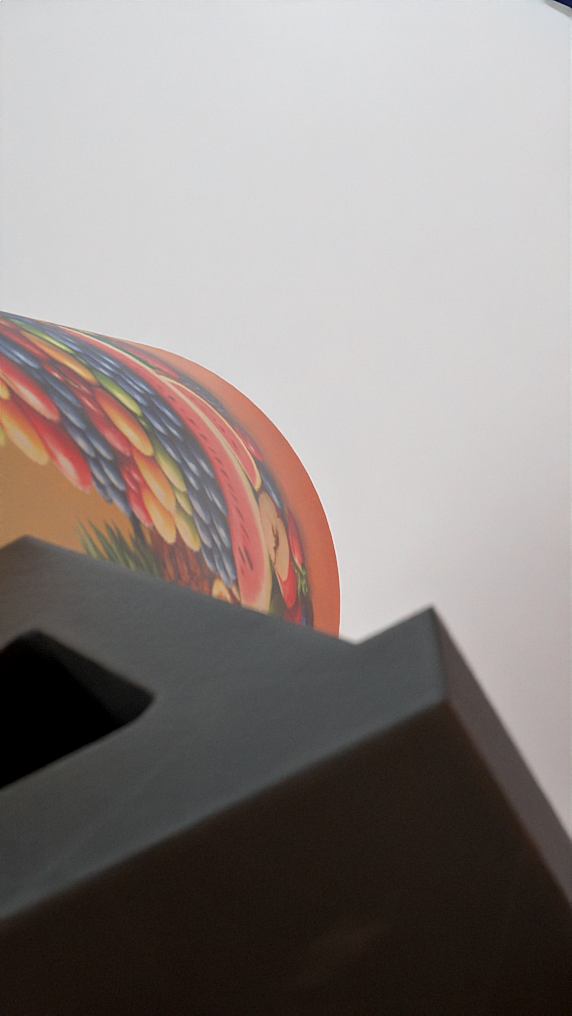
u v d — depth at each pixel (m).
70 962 0.088
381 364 0.330
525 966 0.090
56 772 0.096
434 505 0.318
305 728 0.088
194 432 0.205
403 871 0.088
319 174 0.347
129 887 0.087
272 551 0.211
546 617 0.305
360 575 0.319
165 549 0.173
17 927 0.087
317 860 0.087
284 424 0.333
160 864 0.087
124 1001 0.089
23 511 0.143
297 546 0.223
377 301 0.334
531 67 0.339
